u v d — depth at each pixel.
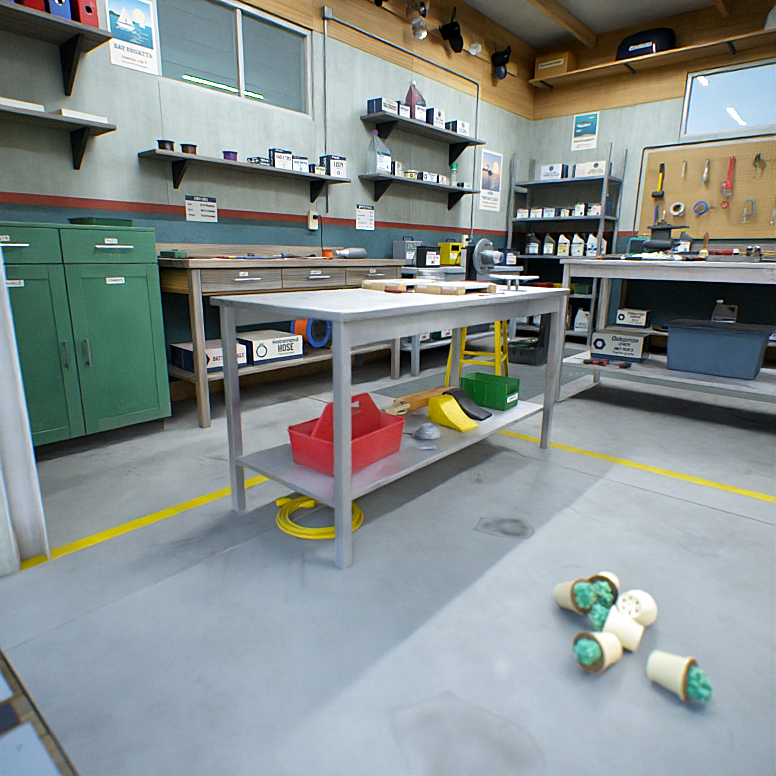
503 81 5.289
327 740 0.998
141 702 1.076
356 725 1.031
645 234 5.174
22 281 2.100
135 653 1.207
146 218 2.923
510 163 5.646
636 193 5.290
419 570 1.537
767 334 2.734
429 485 2.102
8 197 2.445
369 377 3.908
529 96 5.705
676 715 1.063
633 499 2.004
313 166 3.561
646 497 2.023
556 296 2.312
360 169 4.051
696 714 1.066
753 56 4.517
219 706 1.069
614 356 3.346
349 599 1.405
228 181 3.252
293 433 1.733
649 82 5.048
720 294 4.976
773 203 4.587
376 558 1.595
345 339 1.381
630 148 5.254
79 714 1.047
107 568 1.527
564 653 1.224
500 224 5.703
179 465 2.264
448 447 1.947
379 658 1.202
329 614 1.345
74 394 2.311
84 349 2.311
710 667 1.188
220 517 1.827
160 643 1.238
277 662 1.186
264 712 1.057
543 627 1.309
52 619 1.314
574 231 5.752
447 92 4.669
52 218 2.589
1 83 2.356
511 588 1.460
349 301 1.611
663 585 1.483
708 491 2.082
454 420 2.163
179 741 0.992
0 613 1.333
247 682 1.130
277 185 3.520
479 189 5.294
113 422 2.458
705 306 5.073
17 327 2.114
